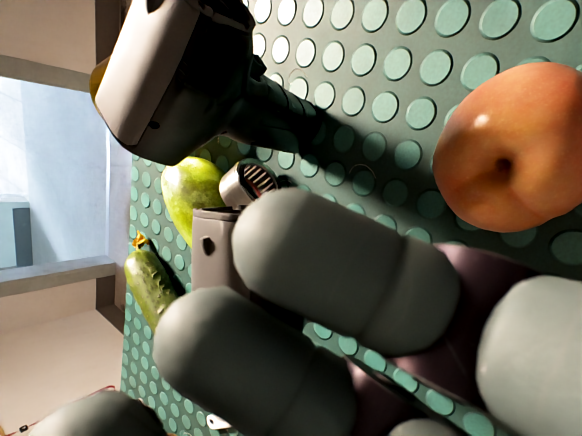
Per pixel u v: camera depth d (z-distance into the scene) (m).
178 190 0.346
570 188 0.161
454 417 0.279
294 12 0.306
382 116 0.274
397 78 0.263
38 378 1.769
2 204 2.897
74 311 2.237
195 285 0.183
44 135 2.618
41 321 2.116
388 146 0.275
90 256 2.513
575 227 0.216
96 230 2.394
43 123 2.592
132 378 0.605
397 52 0.260
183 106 0.194
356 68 0.281
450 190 0.193
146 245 0.513
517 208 0.175
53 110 2.462
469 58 0.234
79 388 1.759
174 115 0.196
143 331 0.558
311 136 0.303
